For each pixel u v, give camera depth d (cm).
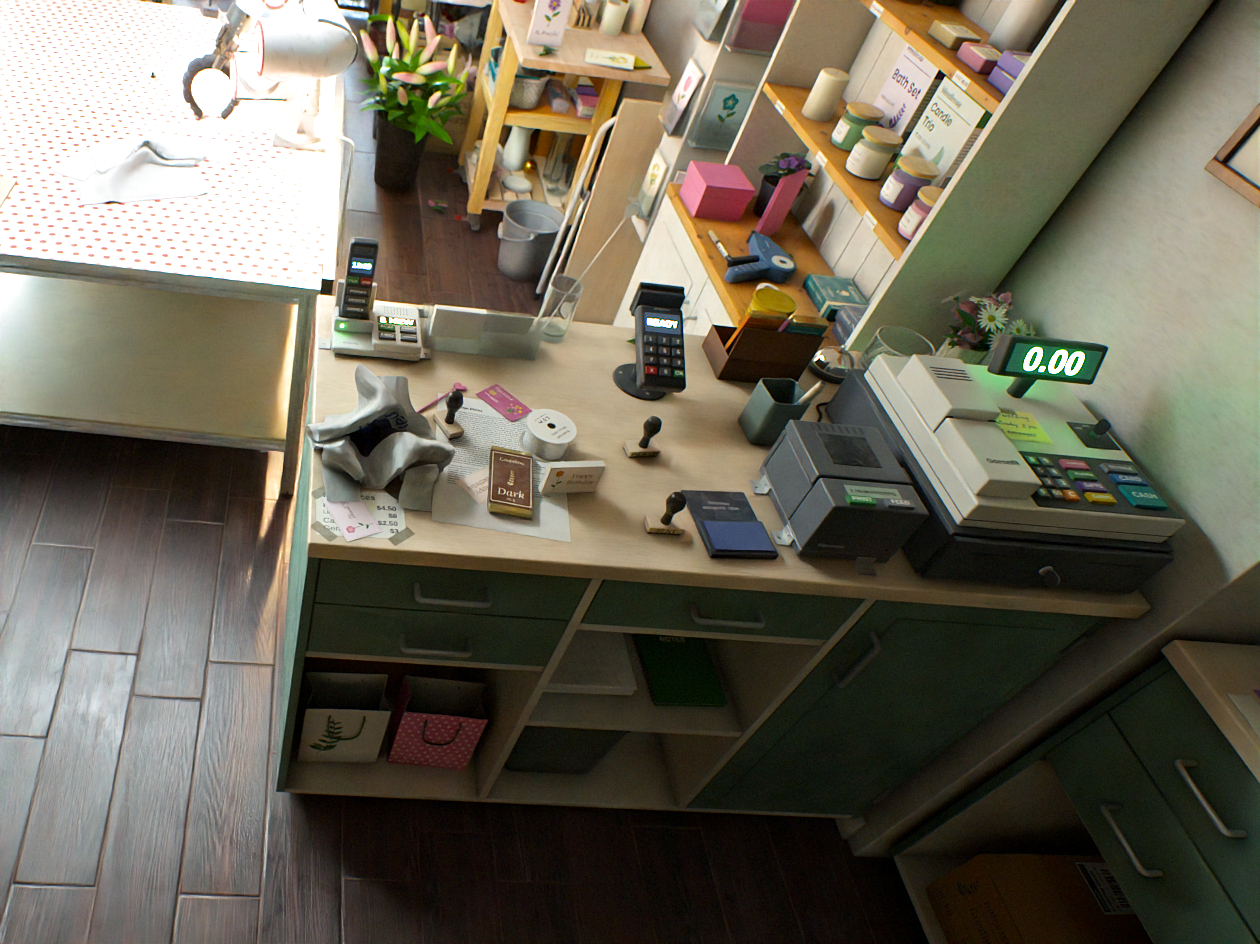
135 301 273.2
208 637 220.8
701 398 159.2
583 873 191.3
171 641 218.6
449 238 368.7
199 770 196.7
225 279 202.1
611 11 305.3
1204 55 137.0
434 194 393.4
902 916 193.4
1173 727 136.4
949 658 150.0
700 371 164.9
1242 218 129.6
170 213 218.3
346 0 554.2
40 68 265.8
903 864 190.6
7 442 257.7
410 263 351.5
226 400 247.1
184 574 233.2
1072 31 138.0
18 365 246.3
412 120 357.7
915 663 151.1
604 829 198.9
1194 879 131.5
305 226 222.0
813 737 170.0
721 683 177.3
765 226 226.9
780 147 237.5
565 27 292.7
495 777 182.1
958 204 159.3
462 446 142.2
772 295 200.8
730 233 230.4
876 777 183.4
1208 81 136.1
